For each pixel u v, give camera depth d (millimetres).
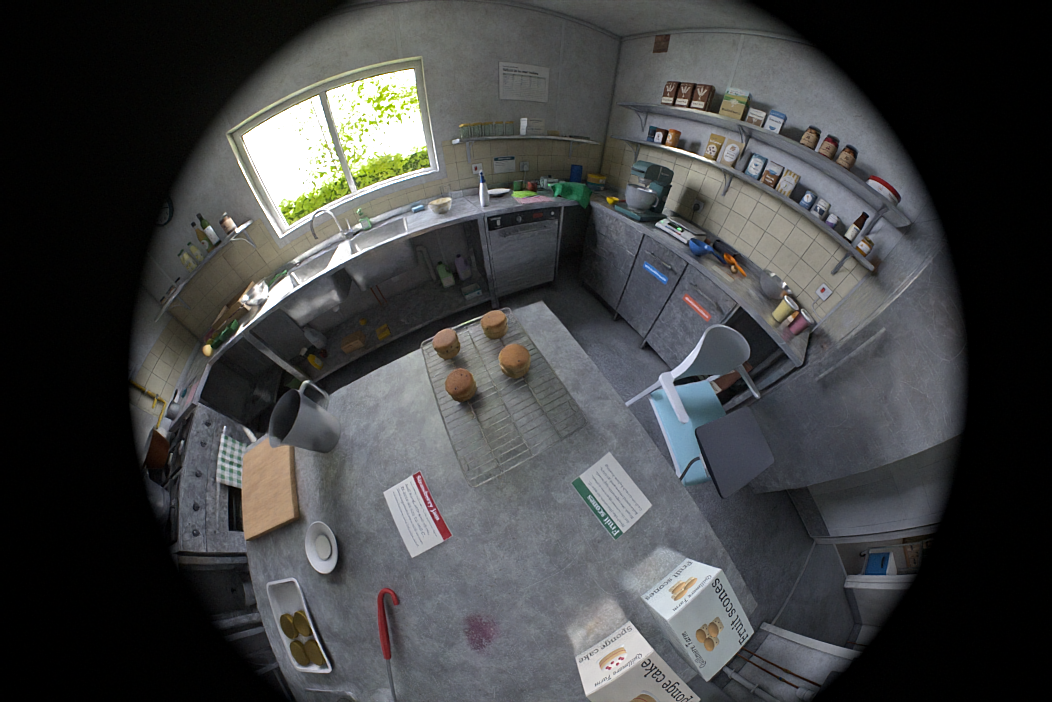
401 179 1041
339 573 211
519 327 577
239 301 550
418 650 162
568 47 565
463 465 362
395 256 1060
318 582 181
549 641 207
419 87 566
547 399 468
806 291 751
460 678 141
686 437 845
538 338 559
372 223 1132
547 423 438
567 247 2439
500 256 1493
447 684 127
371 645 140
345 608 171
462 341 542
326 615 143
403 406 433
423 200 1238
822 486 729
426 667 142
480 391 468
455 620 215
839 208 350
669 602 201
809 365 571
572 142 1353
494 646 194
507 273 1658
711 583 189
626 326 1865
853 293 452
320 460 332
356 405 420
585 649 196
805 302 782
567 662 180
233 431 512
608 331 1814
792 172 435
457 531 311
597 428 437
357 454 359
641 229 1157
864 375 319
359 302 1547
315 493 288
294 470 297
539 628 222
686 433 856
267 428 1026
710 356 854
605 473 386
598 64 723
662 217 1249
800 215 580
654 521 334
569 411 455
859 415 349
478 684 138
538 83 803
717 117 521
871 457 282
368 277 1043
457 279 1866
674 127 882
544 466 391
